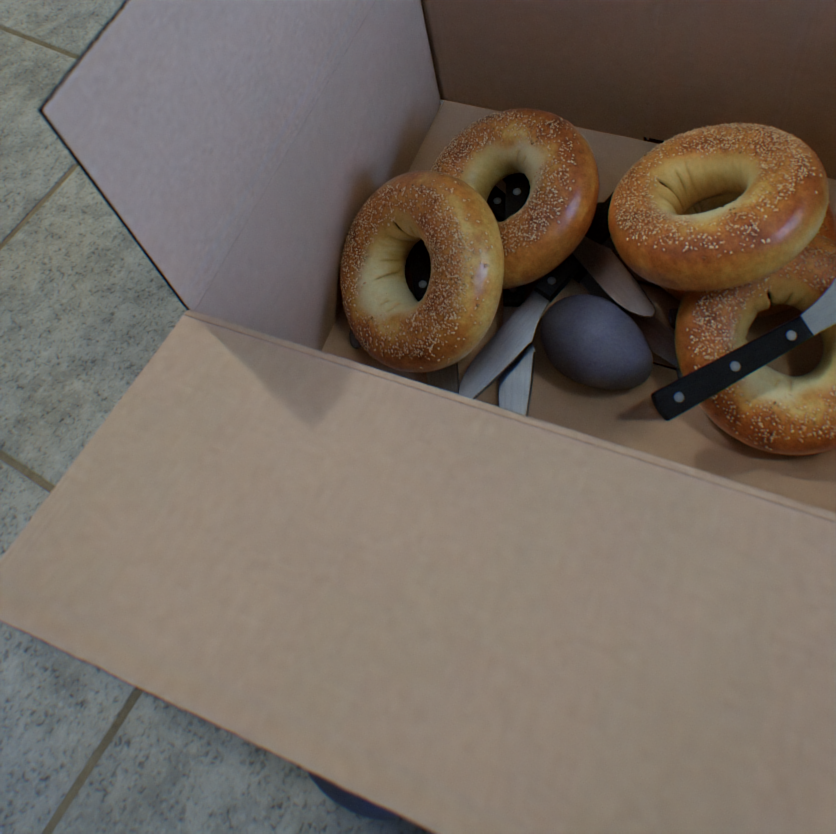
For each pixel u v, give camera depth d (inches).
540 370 24.81
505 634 13.85
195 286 19.12
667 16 24.40
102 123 15.23
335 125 23.74
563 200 23.74
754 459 22.61
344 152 24.65
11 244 30.41
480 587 14.39
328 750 12.87
